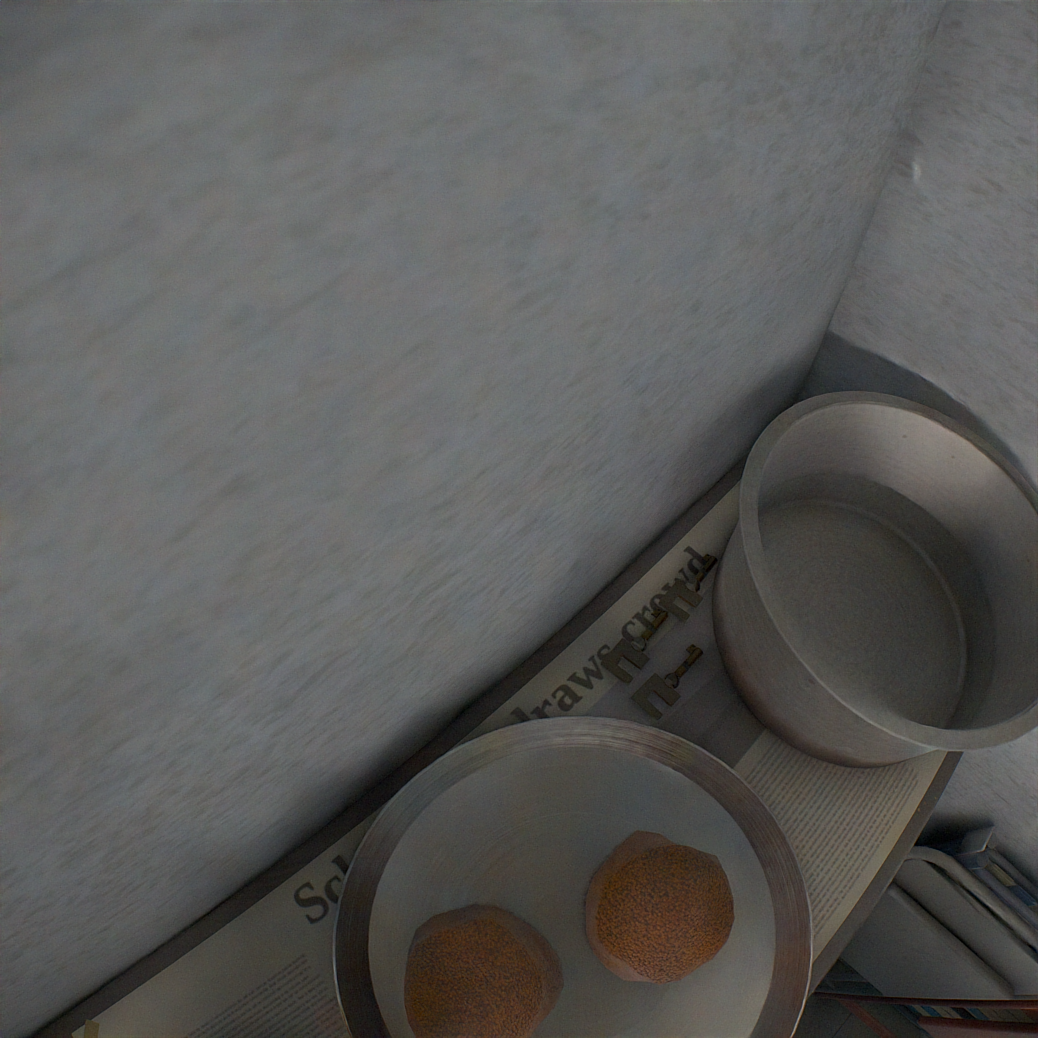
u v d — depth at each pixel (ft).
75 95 0.196
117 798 0.554
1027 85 0.760
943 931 2.034
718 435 1.362
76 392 0.295
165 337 0.321
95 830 0.555
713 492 1.598
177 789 0.638
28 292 0.239
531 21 0.341
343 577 0.629
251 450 0.430
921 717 1.181
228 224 0.305
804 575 1.428
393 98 0.322
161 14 0.198
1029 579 1.063
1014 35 0.717
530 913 0.972
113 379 0.310
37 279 0.239
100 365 0.297
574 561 1.162
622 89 0.445
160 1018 0.831
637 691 1.247
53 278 0.245
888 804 1.076
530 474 0.792
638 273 0.663
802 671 0.965
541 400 0.692
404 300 0.448
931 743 0.786
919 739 0.793
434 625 0.879
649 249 0.645
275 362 0.397
